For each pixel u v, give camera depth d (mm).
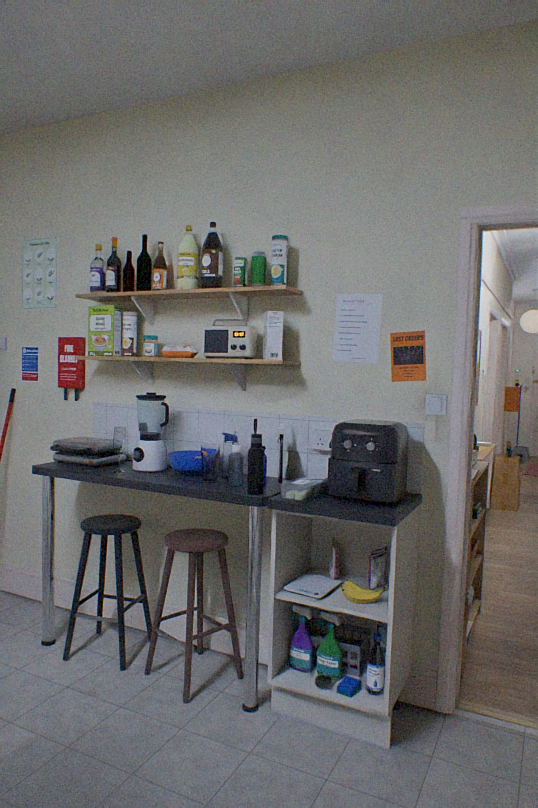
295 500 2289
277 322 2573
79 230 3265
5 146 3501
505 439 10507
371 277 2538
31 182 3416
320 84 2603
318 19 2265
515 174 2265
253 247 2786
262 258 2633
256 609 2406
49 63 2654
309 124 2634
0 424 3617
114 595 3048
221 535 2696
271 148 2723
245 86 2769
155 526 3114
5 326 3561
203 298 2922
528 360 10575
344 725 2286
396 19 2248
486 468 3448
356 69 2527
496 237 5375
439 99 2379
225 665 2809
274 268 2597
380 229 2511
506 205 2269
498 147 2288
